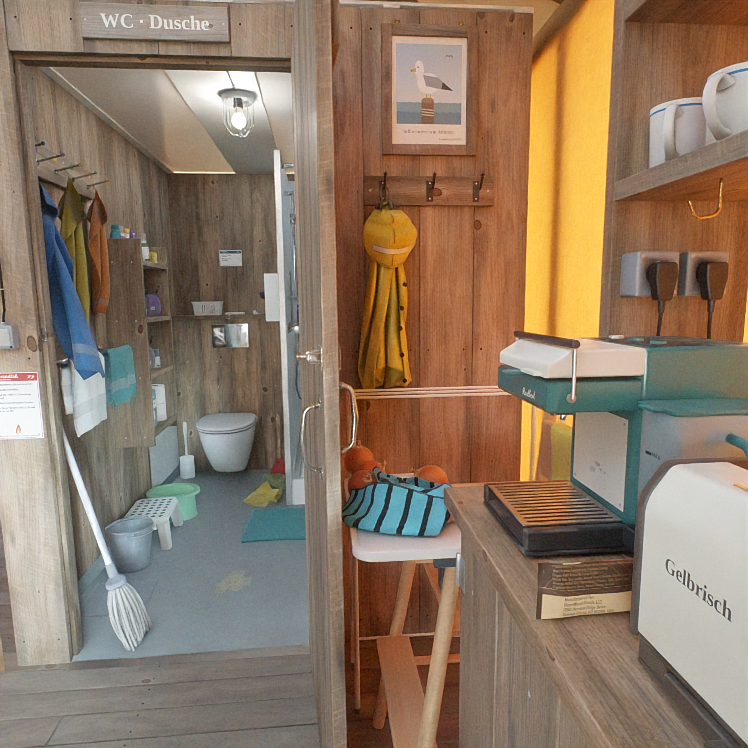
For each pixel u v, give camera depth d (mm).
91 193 2447
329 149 905
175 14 1599
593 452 769
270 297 3121
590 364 644
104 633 2028
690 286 838
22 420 1737
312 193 1034
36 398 1731
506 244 1803
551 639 521
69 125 2301
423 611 1965
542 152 1851
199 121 2727
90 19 1580
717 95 666
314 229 1020
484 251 1799
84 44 1603
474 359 1849
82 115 2431
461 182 1740
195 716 1623
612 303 882
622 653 499
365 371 1722
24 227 1659
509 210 1788
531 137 1959
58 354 2155
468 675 916
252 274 3931
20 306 1690
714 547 377
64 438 1862
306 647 1931
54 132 2169
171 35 1606
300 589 2318
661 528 434
